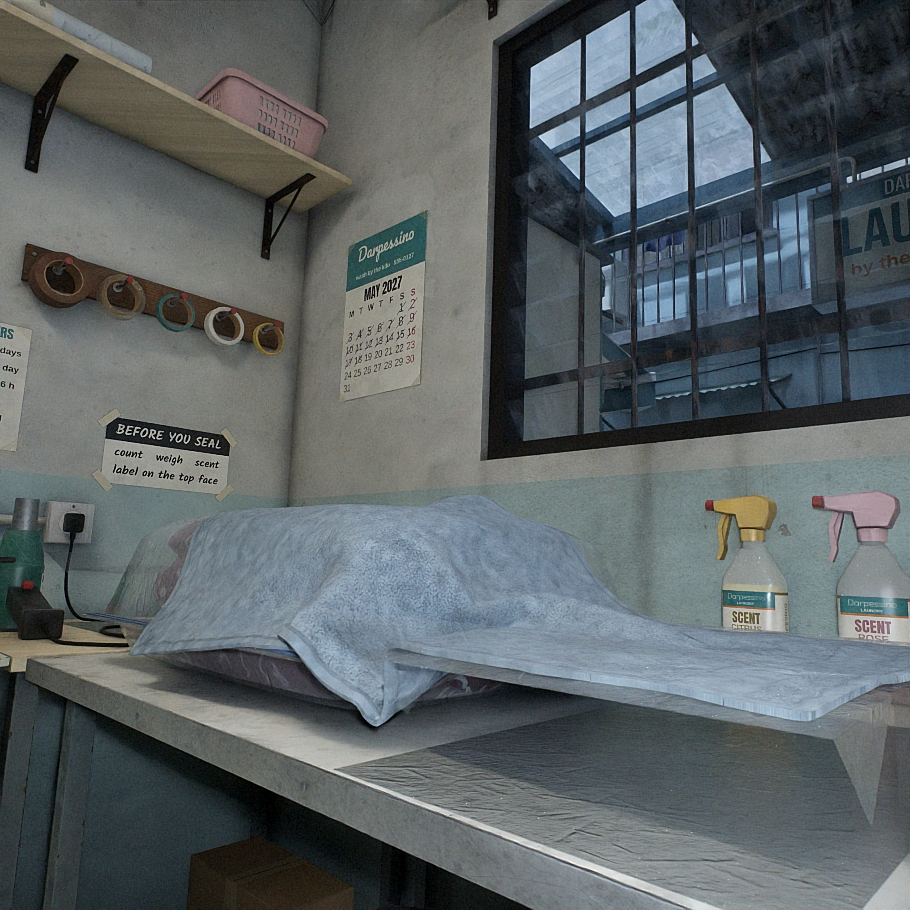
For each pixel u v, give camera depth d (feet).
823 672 1.294
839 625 2.800
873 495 2.799
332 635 1.833
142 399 5.419
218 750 1.852
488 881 1.197
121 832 5.053
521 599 2.105
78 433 5.070
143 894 5.124
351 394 5.804
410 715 2.152
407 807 1.352
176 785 5.359
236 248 6.110
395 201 5.755
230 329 5.953
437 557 2.092
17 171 4.928
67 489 4.987
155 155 5.657
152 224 5.592
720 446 3.571
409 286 5.470
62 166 5.144
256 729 1.908
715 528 3.531
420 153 5.611
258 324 6.151
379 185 5.941
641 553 3.795
